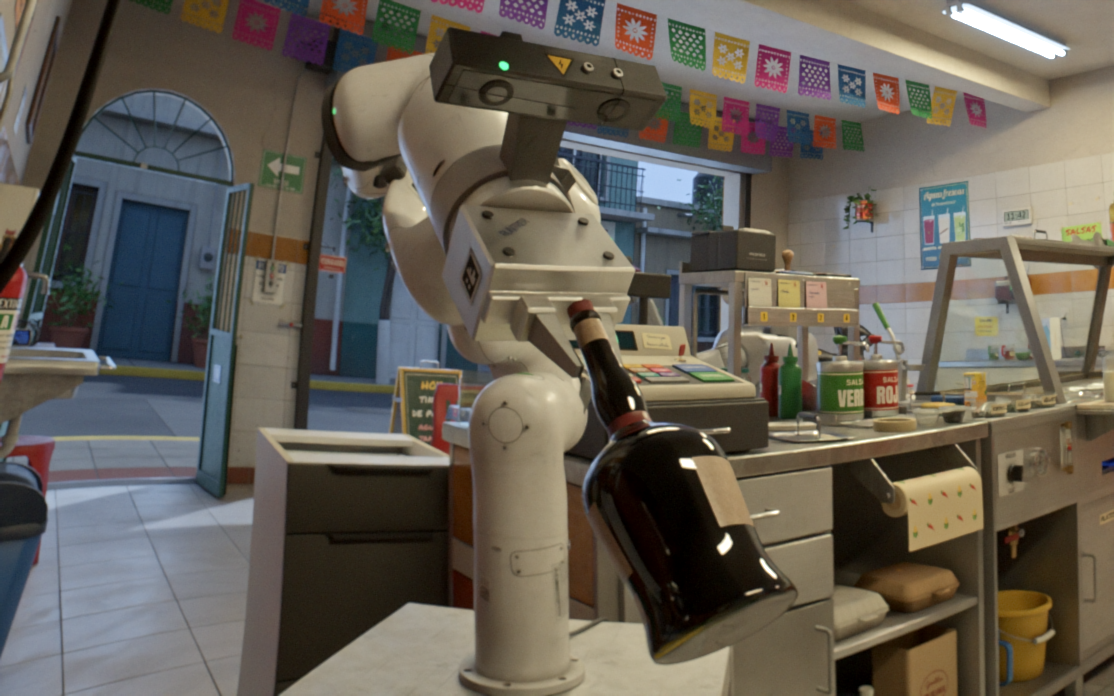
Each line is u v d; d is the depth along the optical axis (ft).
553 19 17.576
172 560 8.915
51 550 8.743
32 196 6.704
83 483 11.804
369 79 2.296
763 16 15.486
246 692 4.765
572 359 1.192
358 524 4.840
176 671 6.222
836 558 7.198
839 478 7.442
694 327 7.210
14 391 6.856
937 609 5.941
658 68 20.836
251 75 15.929
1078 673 6.858
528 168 1.457
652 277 6.036
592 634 2.769
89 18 13.506
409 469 5.167
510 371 2.903
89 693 5.745
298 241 15.863
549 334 1.220
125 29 14.024
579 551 4.177
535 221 1.415
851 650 5.150
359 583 4.701
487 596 2.287
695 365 5.437
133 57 14.048
